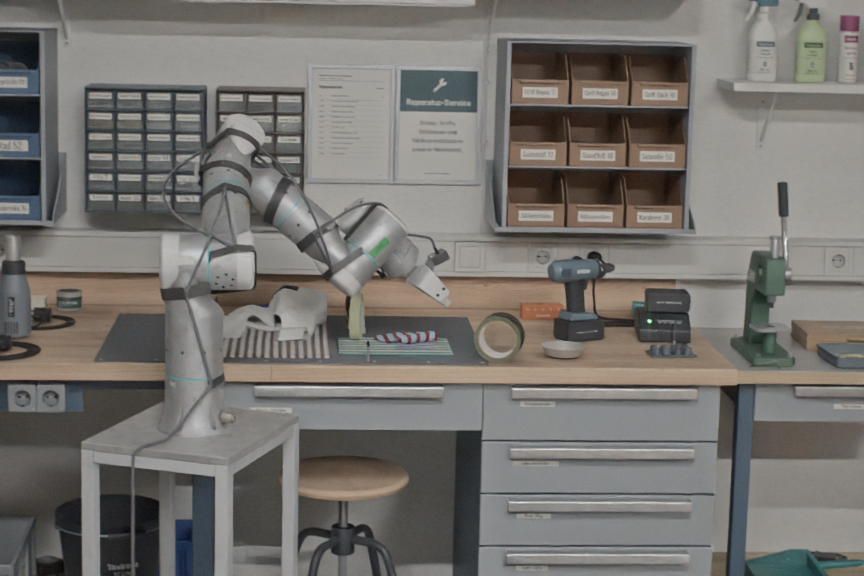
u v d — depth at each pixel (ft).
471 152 15.714
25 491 15.957
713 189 15.935
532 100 14.879
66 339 14.156
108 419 15.901
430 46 15.550
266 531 16.172
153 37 15.373
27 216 14.749
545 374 13.572
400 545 16.282
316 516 16.182
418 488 16.204
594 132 15.706
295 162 15.144
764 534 16.507
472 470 14.462
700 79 15.763
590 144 14.948
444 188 15.766
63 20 15.042
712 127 15.841
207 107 15.504
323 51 15.493
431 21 15.515
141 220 15.627
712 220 15.981
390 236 13.397
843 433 16.398
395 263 13.783
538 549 13.909
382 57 15.537
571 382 13.596
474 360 13.686
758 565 15.991
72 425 15.887
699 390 13.786
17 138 14.638
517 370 13.551
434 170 15.718
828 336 15.208
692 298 16.087
